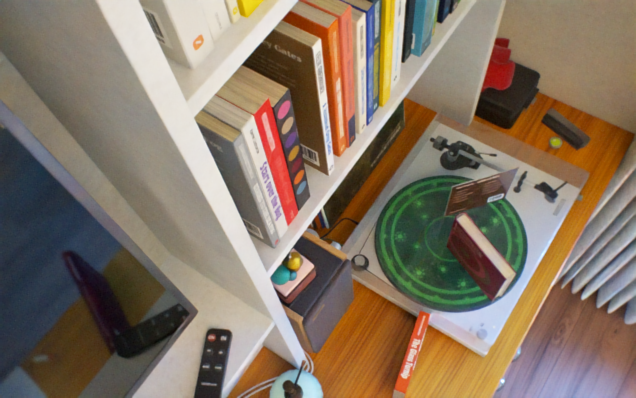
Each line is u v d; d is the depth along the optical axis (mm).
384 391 1135
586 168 1318
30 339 518
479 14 1092
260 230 685
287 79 617
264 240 713
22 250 455
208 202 492
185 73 410
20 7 367
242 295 806
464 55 1201
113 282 585
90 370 633
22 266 464
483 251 997
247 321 833
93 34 331
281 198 668
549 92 1400
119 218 734
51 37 379
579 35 1222
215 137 516
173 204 580
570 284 1963
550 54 1306
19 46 440
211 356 806
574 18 1196
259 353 1184
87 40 345
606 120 1368
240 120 512
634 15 1114
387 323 1193
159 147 441
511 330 1171
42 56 426
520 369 1854
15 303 479
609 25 1163
